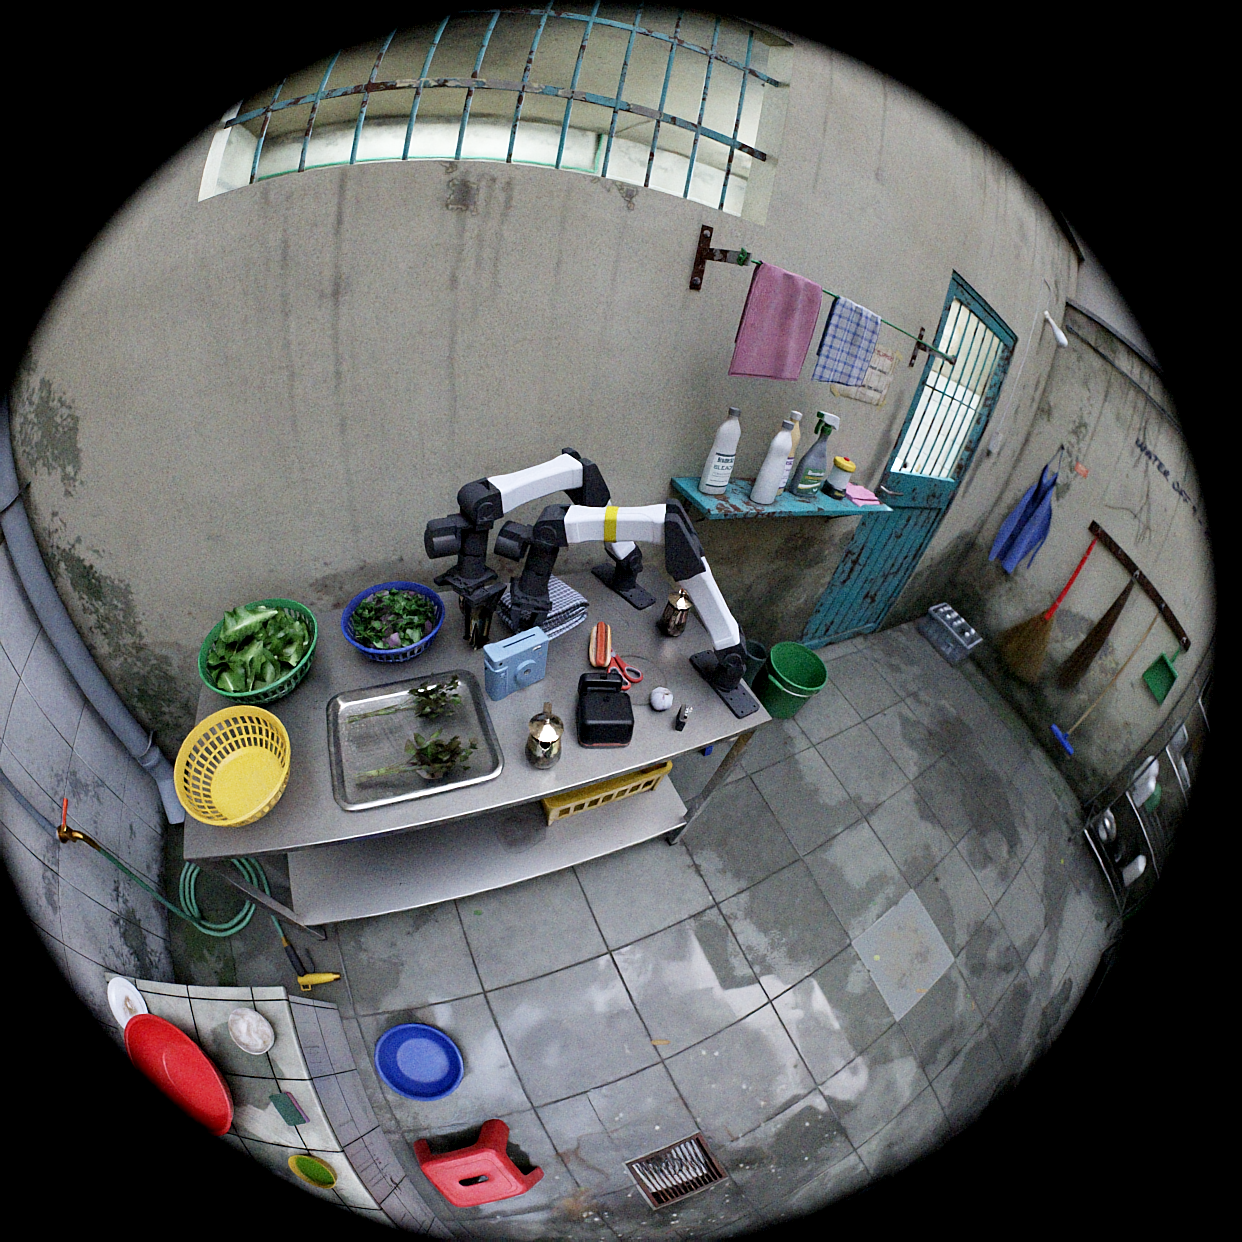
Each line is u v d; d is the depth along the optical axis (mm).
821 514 1251
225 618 806
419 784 771
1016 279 1002
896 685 2278
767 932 1282
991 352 1888
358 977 1010
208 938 925
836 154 619
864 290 957
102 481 578
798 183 688
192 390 594
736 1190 545
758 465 1298
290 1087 476
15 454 356
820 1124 718
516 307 771
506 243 670
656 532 801
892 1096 738
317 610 1060
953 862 1474
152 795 1104
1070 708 1835
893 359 1167
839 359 937
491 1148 591
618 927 1271
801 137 581
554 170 583
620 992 1113
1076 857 1399
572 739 896
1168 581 1030
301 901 986
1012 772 1869
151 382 530
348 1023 891
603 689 942
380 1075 748
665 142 2265
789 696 1866
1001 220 760
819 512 1241
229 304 526
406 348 748
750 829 1578
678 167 2635
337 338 676
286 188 420
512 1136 720
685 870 1439
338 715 842
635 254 761
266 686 748
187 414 618
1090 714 1679
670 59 415
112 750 921
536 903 1299
